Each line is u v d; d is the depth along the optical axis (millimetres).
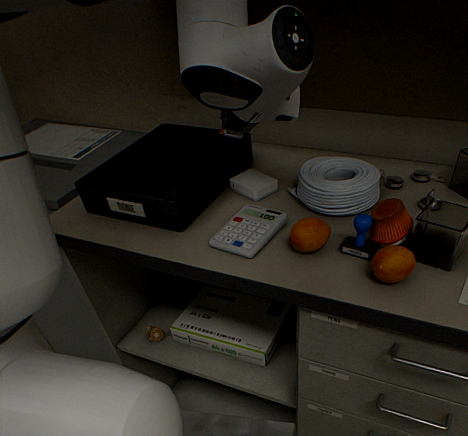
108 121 1228
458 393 702
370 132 936
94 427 269
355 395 828
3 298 231
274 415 1447
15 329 300
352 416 889
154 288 1268
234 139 967
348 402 856
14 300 238
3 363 298
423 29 780
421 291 649
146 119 1170
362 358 738
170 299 1298
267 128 1028
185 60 521
